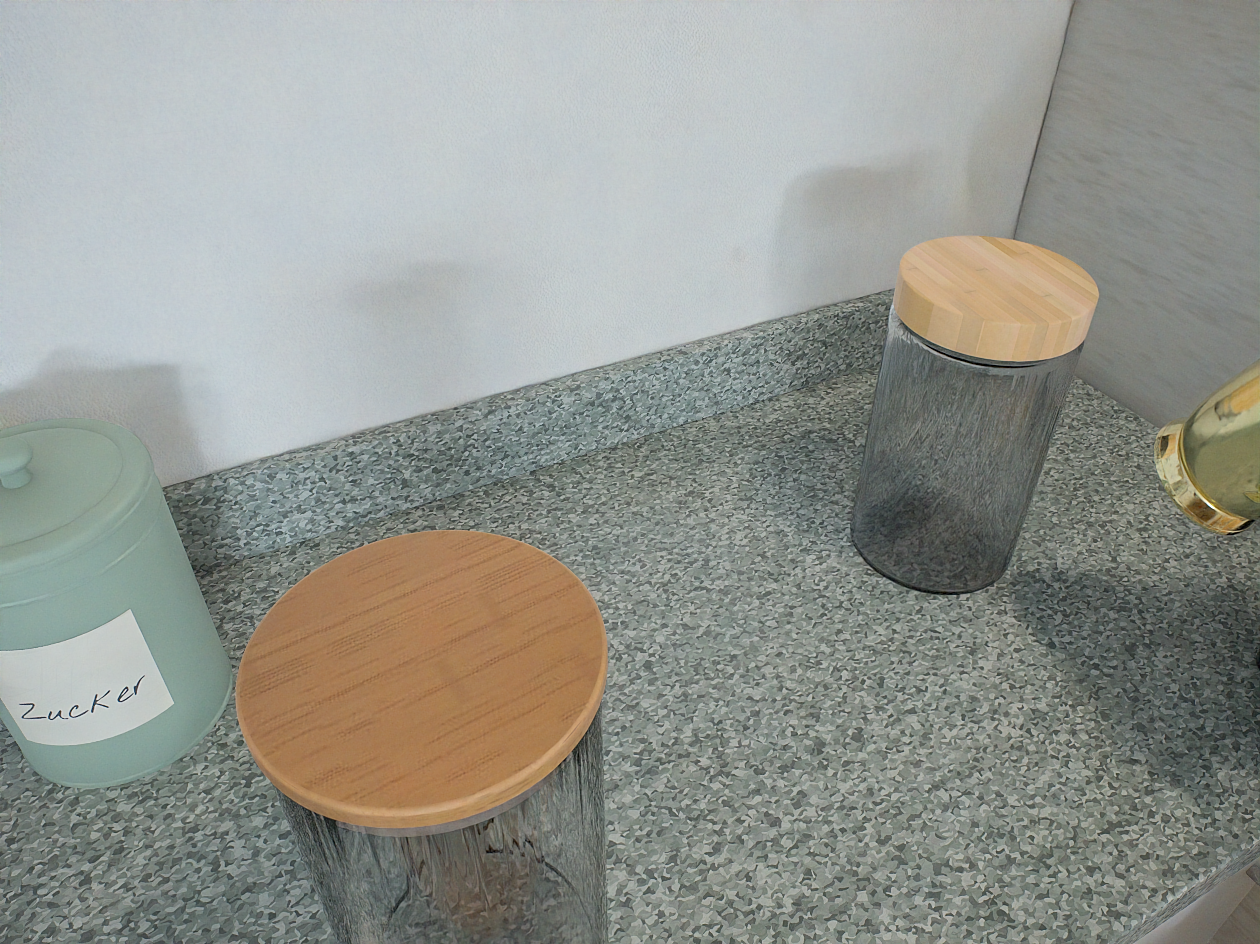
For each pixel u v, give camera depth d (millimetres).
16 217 441
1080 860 436
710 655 531
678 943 406
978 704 505
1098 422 709
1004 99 693
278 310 526
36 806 453
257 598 563
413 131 506
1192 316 658
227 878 426
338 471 584
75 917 411
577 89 536
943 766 475
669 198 606
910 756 480
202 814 451
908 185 696
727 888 425
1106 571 584
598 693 262
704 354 673
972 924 412
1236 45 579
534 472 658
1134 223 678
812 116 622
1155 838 444
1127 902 420
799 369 727
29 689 415
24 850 435
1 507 394
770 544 602
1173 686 515
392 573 297
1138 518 623
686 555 594
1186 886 426
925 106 662
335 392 571
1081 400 731
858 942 406
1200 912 665
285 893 421
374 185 513
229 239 493
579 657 271
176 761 474
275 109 468
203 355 520
